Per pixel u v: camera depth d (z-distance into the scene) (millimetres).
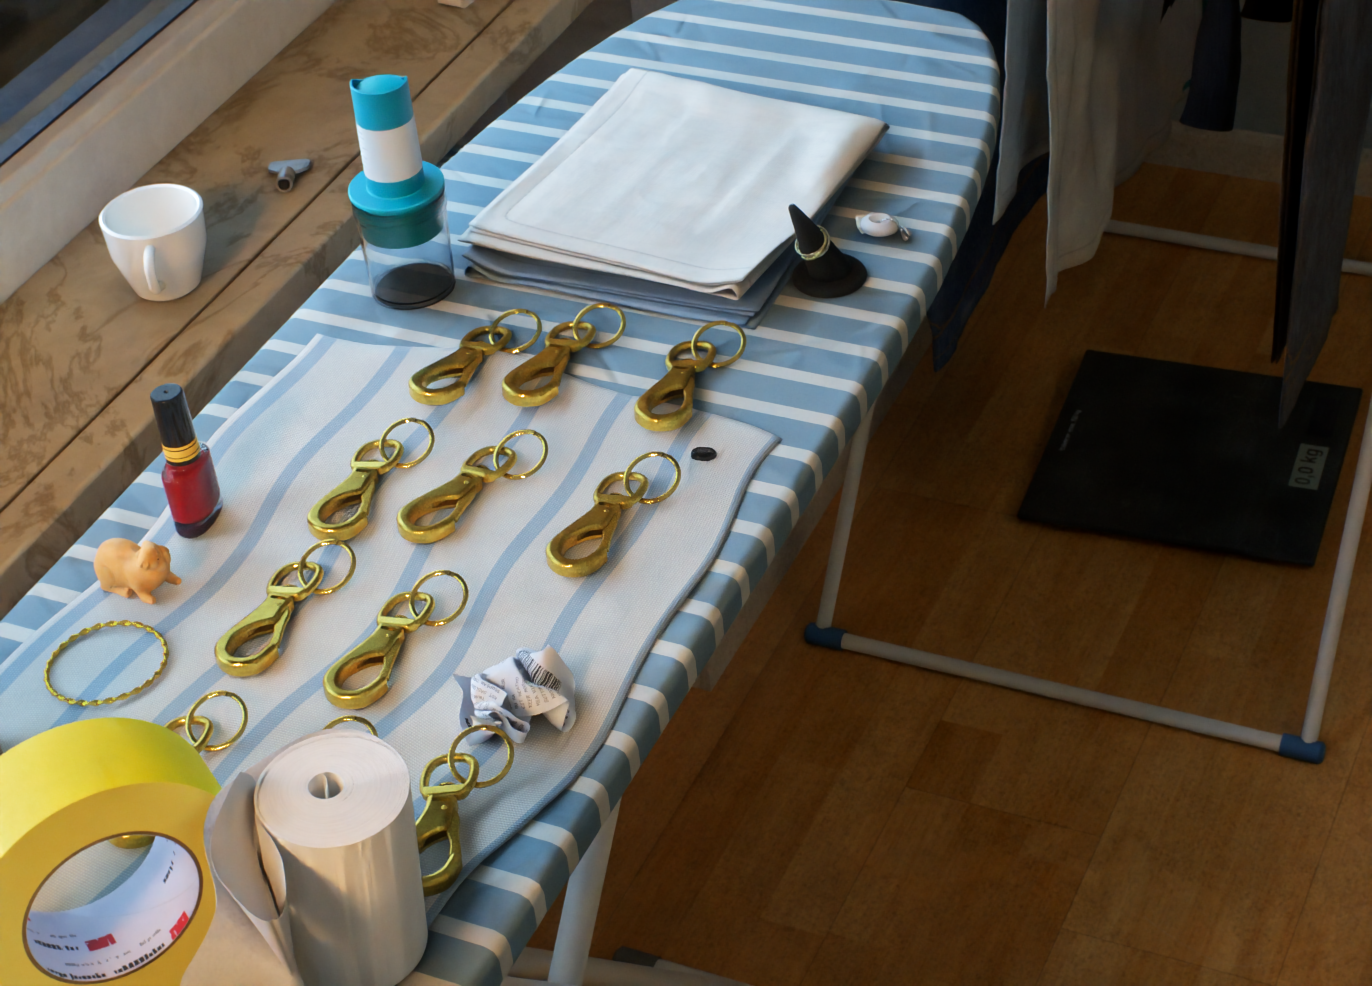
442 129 1823
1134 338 3018
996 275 3142
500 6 1945
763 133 1674
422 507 1415
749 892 2385
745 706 2580
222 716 1305
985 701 2559
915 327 1552
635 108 1712
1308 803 2418
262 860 1136
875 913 2353
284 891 1082
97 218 1750
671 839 2445
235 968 1075
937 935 2326
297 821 1093
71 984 1123
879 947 2321
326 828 1090
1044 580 2695
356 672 1321
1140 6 2229
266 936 1062
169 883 1156
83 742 1102
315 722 1296
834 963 2310
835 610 2683
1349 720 2499
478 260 1597
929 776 2484
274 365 1546
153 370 1603
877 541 2765
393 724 1291
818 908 2363
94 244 1724
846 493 2625
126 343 1629
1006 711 2546
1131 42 2240
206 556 1406
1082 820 2423
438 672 1319
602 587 1361
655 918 2369
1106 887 2356
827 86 1754
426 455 1455
